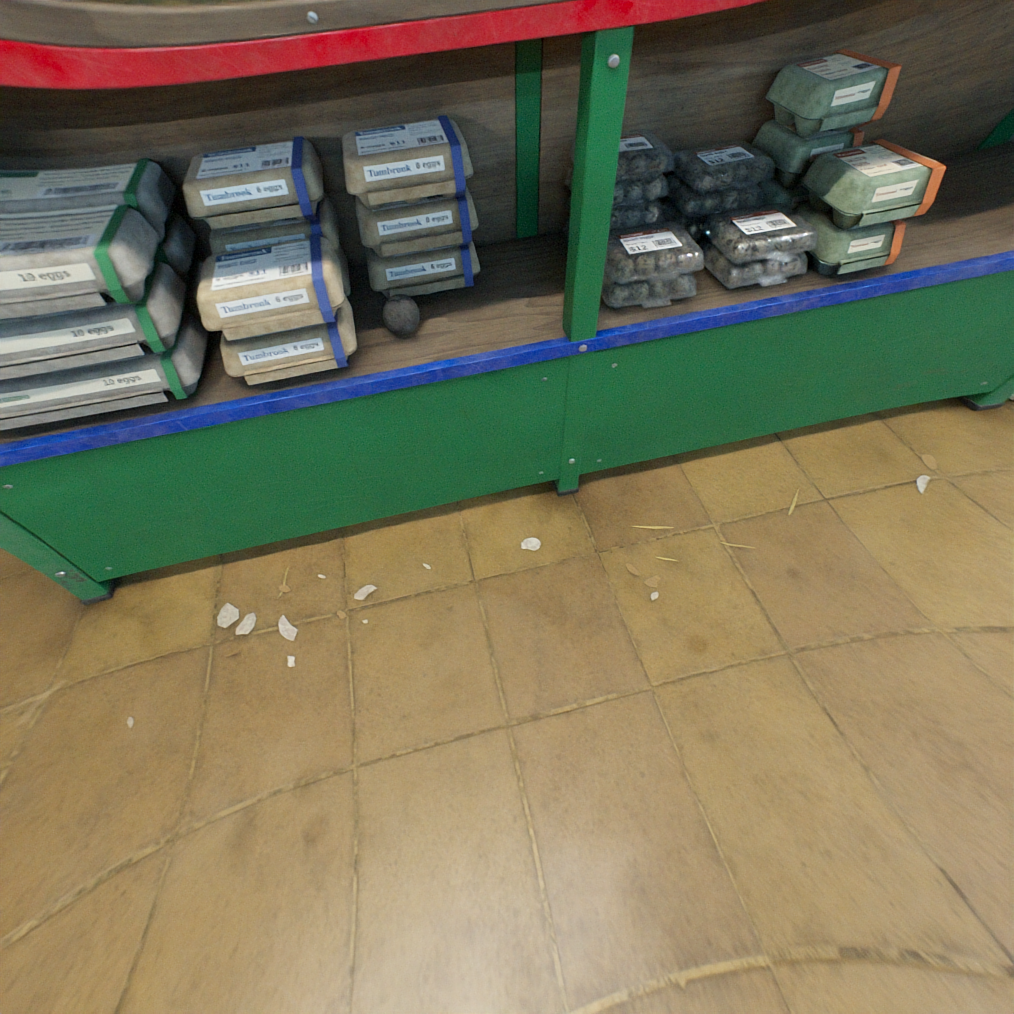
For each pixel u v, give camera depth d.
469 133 0.790
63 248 0.558
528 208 0.889
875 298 0.804
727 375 0.855
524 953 0.630
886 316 0.837
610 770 0.712
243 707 0.787
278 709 0.782
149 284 0.632
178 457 0.730
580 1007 0.615
